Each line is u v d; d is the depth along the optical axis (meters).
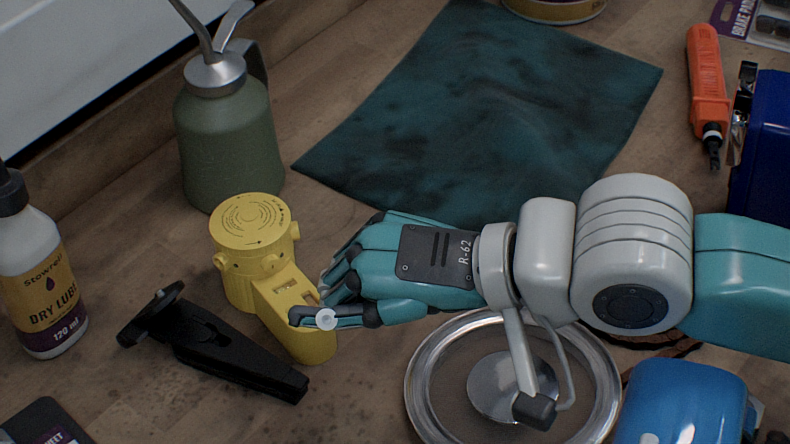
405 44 0.954
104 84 0.751
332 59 0.943
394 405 0.686
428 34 0.958
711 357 0.700
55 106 0.724
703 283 0.521
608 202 0.532
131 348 0.727
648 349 0.707
